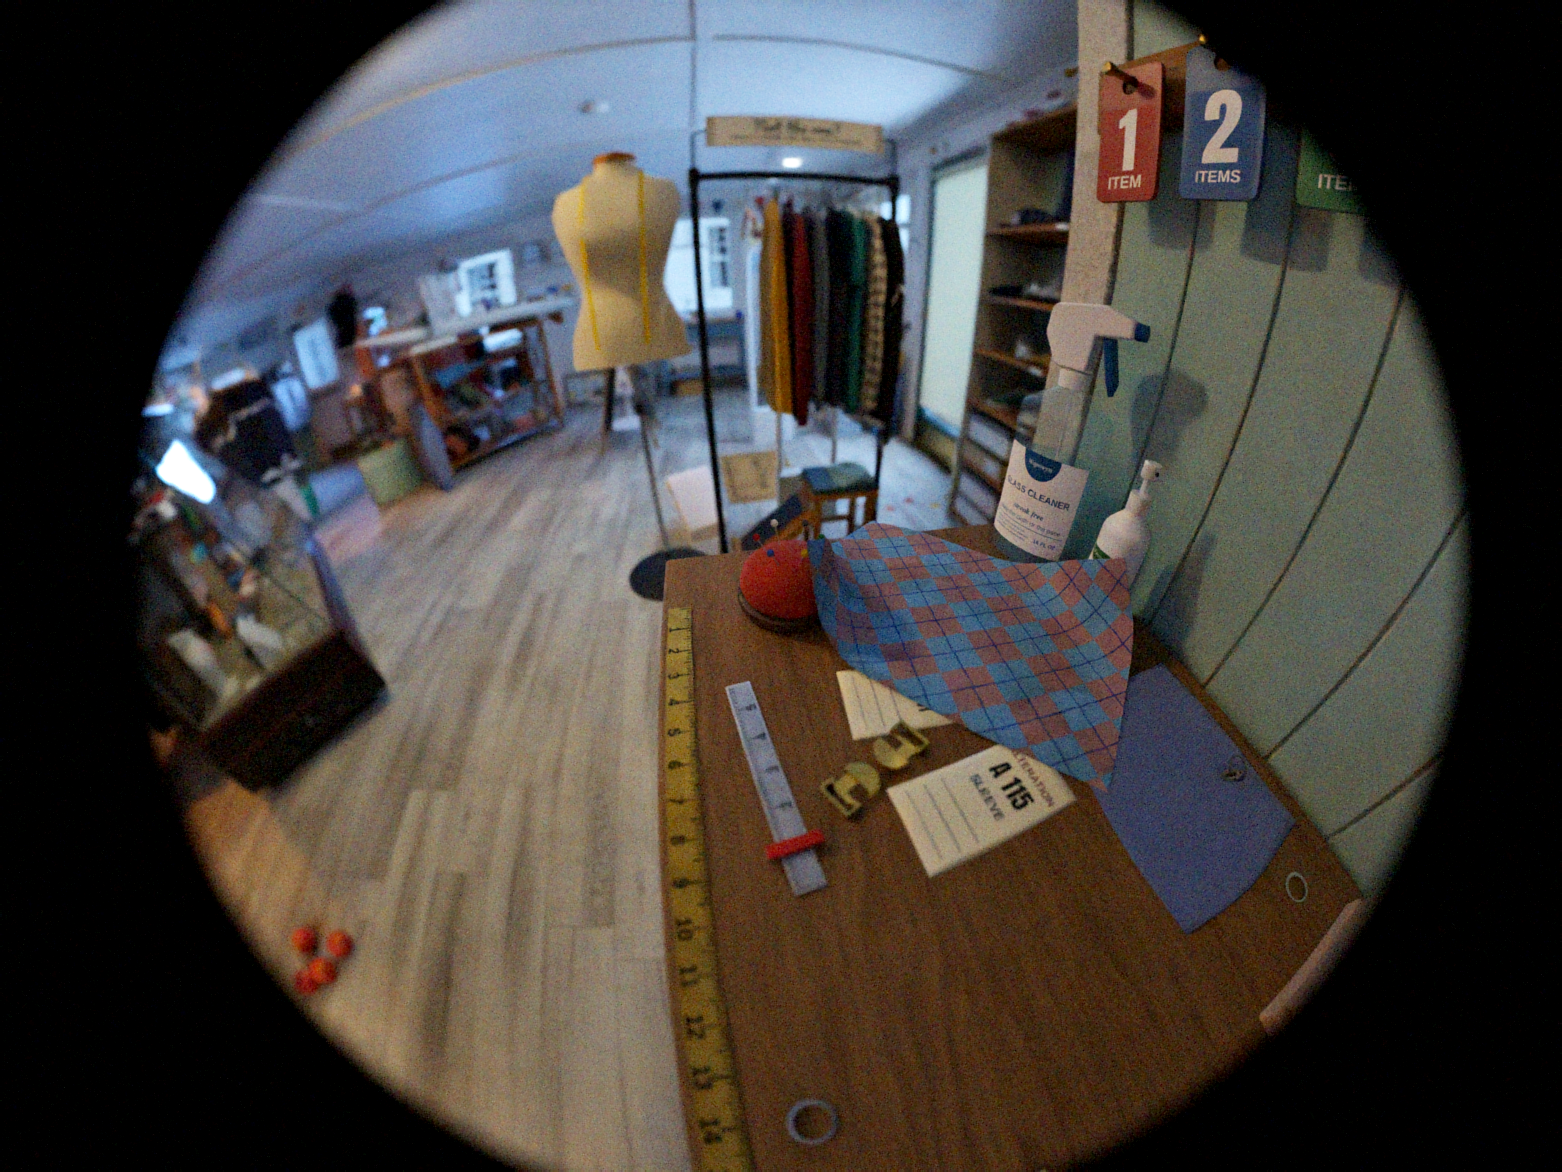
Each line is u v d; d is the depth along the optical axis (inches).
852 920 6.97
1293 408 7.11
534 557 77.48
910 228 97.53
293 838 27.05
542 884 31.61
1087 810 8.36
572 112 53.25
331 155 32.22
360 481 125.51
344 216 57.76
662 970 26.68
